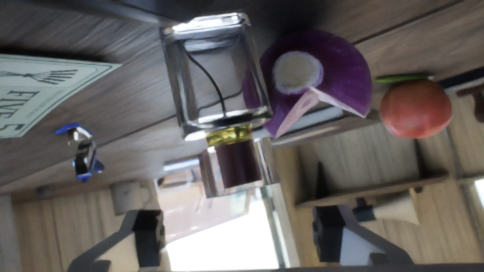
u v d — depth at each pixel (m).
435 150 1.984
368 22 0.248
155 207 1.355
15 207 0.984
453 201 1.941
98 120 0.334
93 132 0.375
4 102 0.235
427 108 0.463
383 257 0.132
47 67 0.193
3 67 0.182
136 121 0.372
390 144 2.106
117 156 0.571
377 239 0.142
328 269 0.117
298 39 0.210
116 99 0.285
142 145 0.518
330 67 0.193
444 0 0.241
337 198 2.024
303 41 0.206
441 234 1.971
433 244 1.992
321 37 0.210
